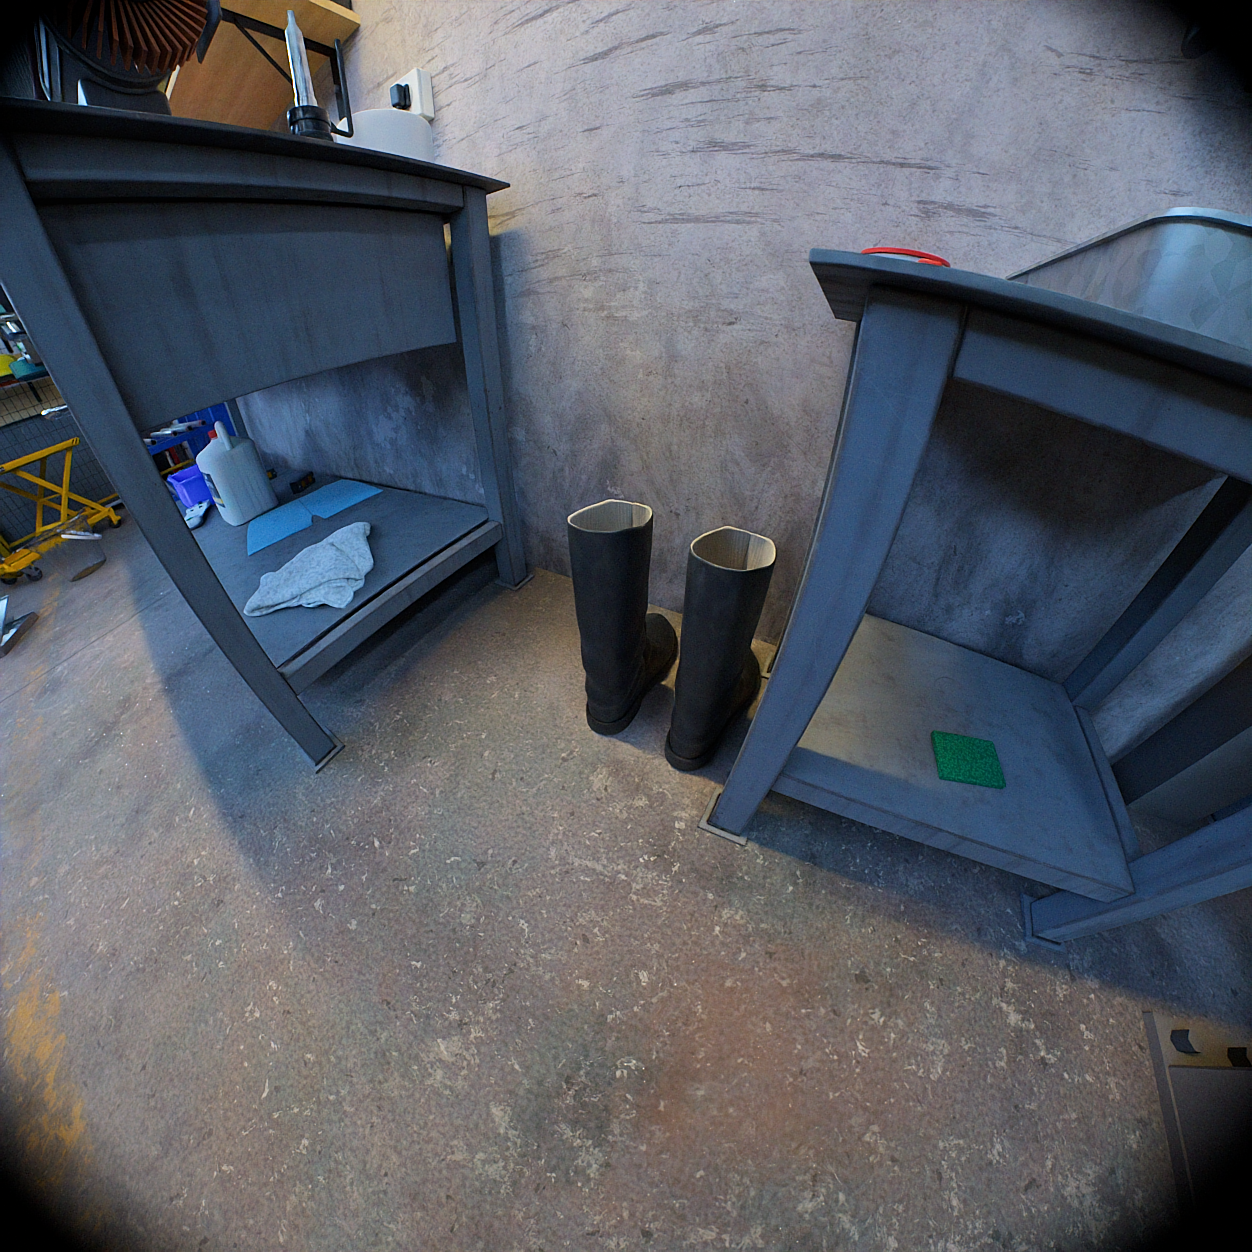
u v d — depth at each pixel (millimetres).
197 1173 158
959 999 305
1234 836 158
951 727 433
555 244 534
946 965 339
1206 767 324
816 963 375
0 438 1209
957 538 508
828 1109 248
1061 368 119
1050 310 95
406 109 416
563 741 654
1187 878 184
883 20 186
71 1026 211
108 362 224
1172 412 97
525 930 424
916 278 116
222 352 320
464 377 797
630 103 346
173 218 214
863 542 228
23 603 1023
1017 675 492
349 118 297
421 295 521
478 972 379
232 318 312
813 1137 229
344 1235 153
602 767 617
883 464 195
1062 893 320
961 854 337
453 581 1008
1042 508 408
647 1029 334
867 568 235
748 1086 277
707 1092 277
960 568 529
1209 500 261
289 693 513
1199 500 269
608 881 479
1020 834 309
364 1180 192
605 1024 339
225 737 609
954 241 299
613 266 524
